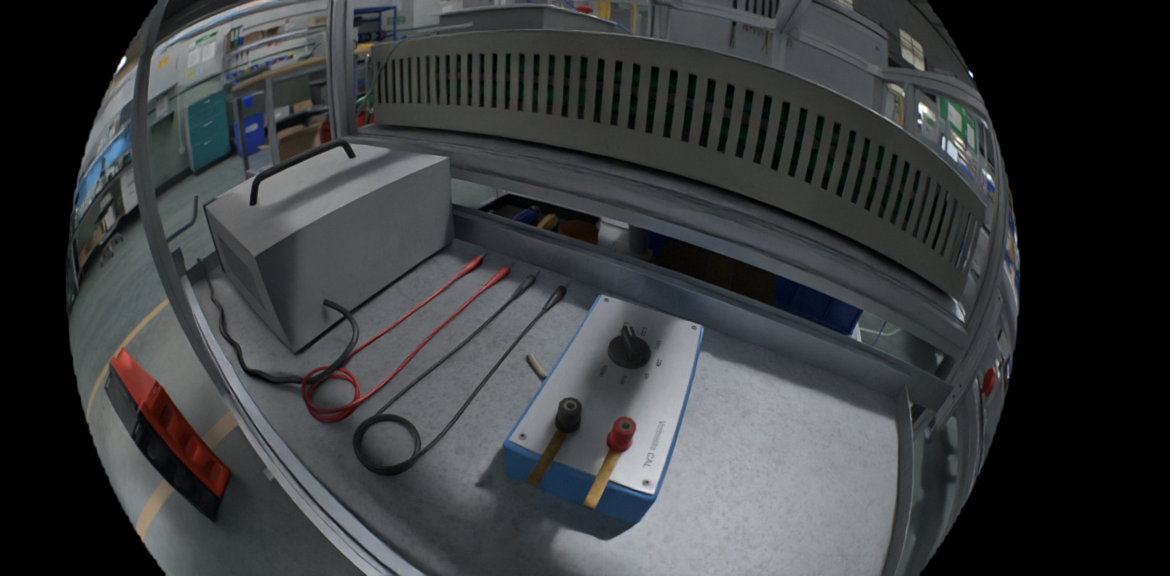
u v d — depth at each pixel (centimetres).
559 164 46.6
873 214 30.6
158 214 31.2
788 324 36.4
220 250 40.5
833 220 34.4
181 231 37.7
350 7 48.7
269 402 29.4
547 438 24.5
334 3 45.9
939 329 23.9
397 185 41.1
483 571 20.2
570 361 30.4
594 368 29.8
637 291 44.8
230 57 276.6
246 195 39.7
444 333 39.8
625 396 27.6
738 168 38.6
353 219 37.0
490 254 52.8
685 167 42.1
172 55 168.9
